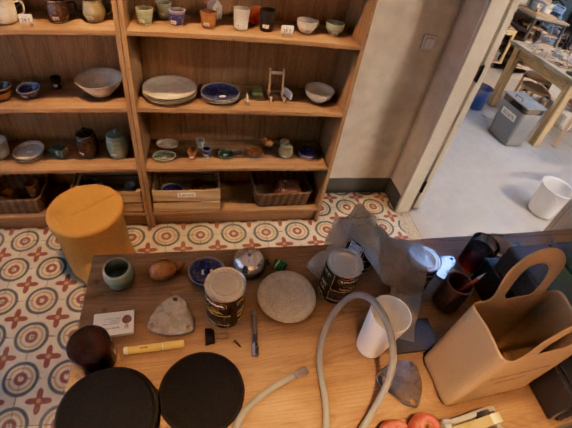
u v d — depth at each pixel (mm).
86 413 548
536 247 877
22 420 1320
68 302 1724
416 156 2287
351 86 1727
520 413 738
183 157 1953
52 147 1785
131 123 1649
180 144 2033
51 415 1356
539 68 3536
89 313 770
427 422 657
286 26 1511
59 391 1428
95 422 541
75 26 1344
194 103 1702
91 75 1651
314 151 2116
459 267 1020
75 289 1780
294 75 1922
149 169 1853
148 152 1942
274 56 1827
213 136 2098
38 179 2038
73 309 1702
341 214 2471
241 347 771
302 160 2088
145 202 2001
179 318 790
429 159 2252
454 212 2667
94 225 1598
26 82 1620
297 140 2229
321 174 2207
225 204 2209
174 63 1755
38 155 1753
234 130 2096
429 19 1829
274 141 2120
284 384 718
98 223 1610
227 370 694
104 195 1730
